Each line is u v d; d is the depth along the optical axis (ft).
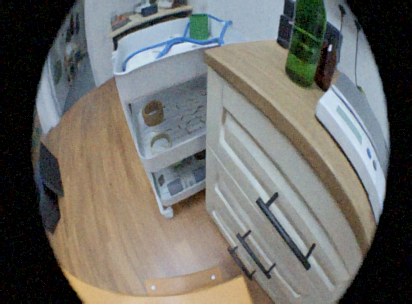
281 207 0.932
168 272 2.346
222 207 1.864
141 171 3.498
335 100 0.614
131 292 1.945
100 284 1.791
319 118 0.624
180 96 2.681
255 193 1.133
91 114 4.635
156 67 1.113
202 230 2.864
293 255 0.931
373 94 0.798
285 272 1.113
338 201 0.481
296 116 0.651
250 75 0.813
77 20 6.793
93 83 5.998
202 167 2.752
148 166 1.755
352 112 0.564
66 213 2.469
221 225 2.257
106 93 5.327
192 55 1.205
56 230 1.975
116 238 2.548
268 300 1.994
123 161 3.613
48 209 1.696
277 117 0.693
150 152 2.028
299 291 0.961
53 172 2.567
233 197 1.536
